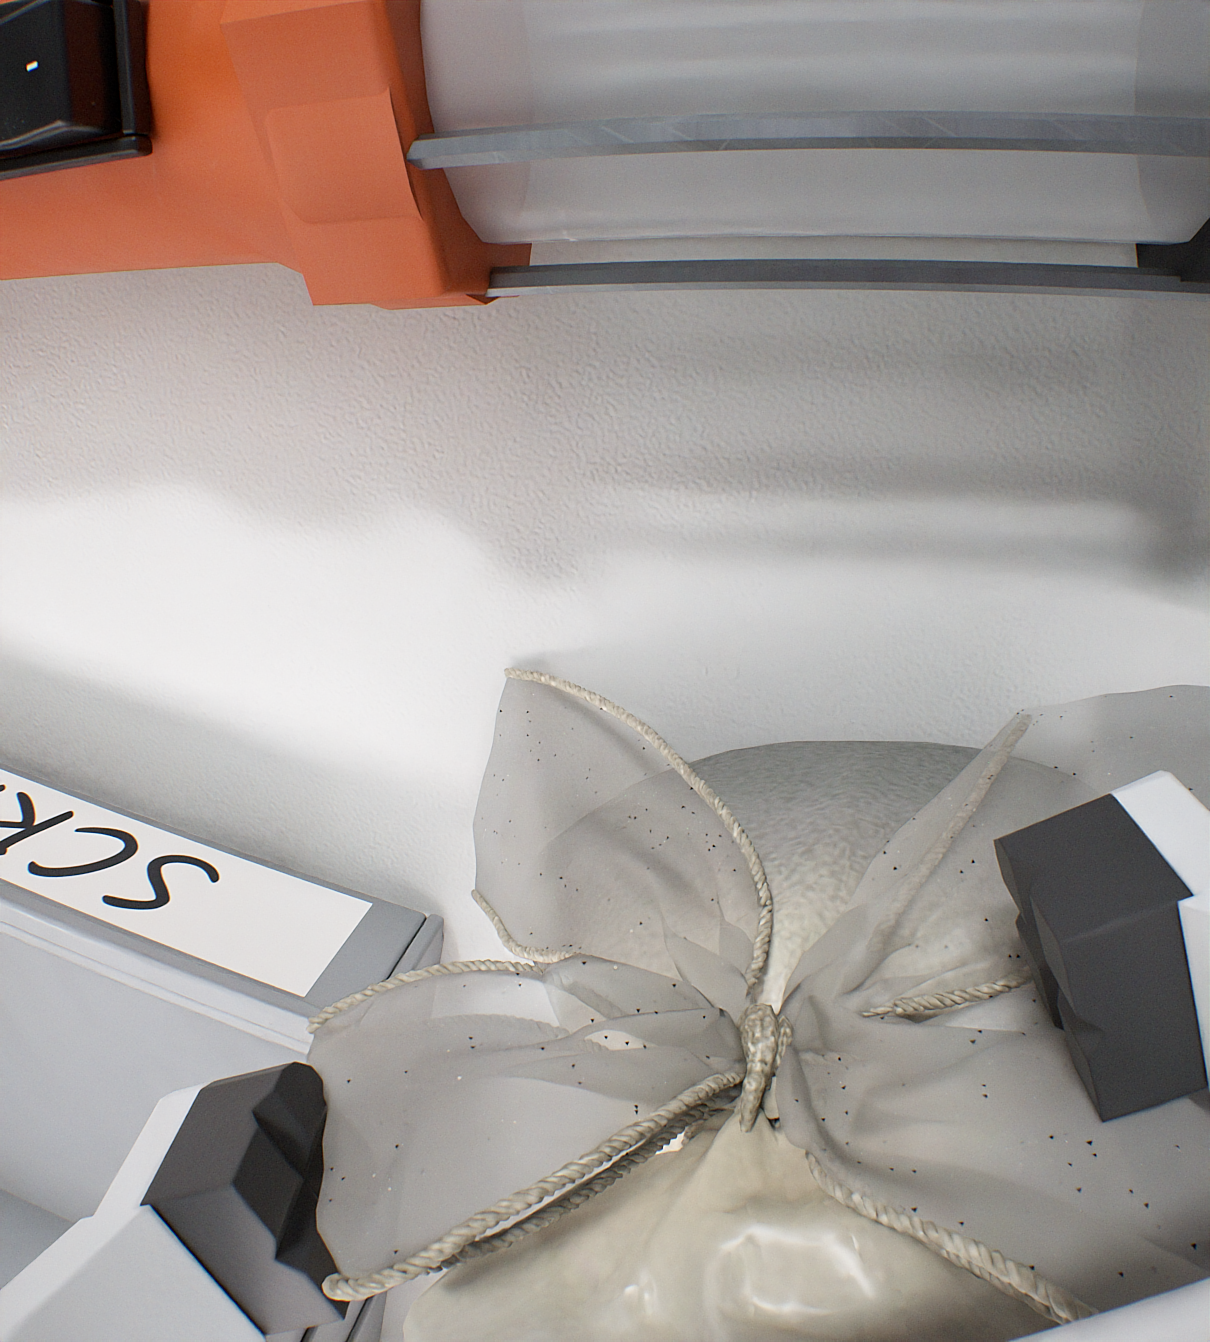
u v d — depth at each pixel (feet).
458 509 0.485
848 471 0.445
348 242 0.313
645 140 0.275
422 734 0.529
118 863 0.528
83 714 0.571
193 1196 0.244
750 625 0.477
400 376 0.469
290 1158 0.276
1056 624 0.449
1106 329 0.403
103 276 0.479
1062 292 0.329
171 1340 0.241
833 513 0.452
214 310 0.474
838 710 0.482
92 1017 0.639
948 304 0.413
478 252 0.348
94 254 0.364
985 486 0.435
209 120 0.298
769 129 0.268
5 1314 0.217
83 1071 0.661
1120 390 0.410
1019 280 0.328
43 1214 0.730
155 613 0.537
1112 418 0.415
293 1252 0.257
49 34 0.274
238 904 0.523
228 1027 0.614
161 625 0.539
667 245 0.427
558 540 0.481
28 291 0.489
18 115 0.293
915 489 0.442
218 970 0.459
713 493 0.460
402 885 0.564
